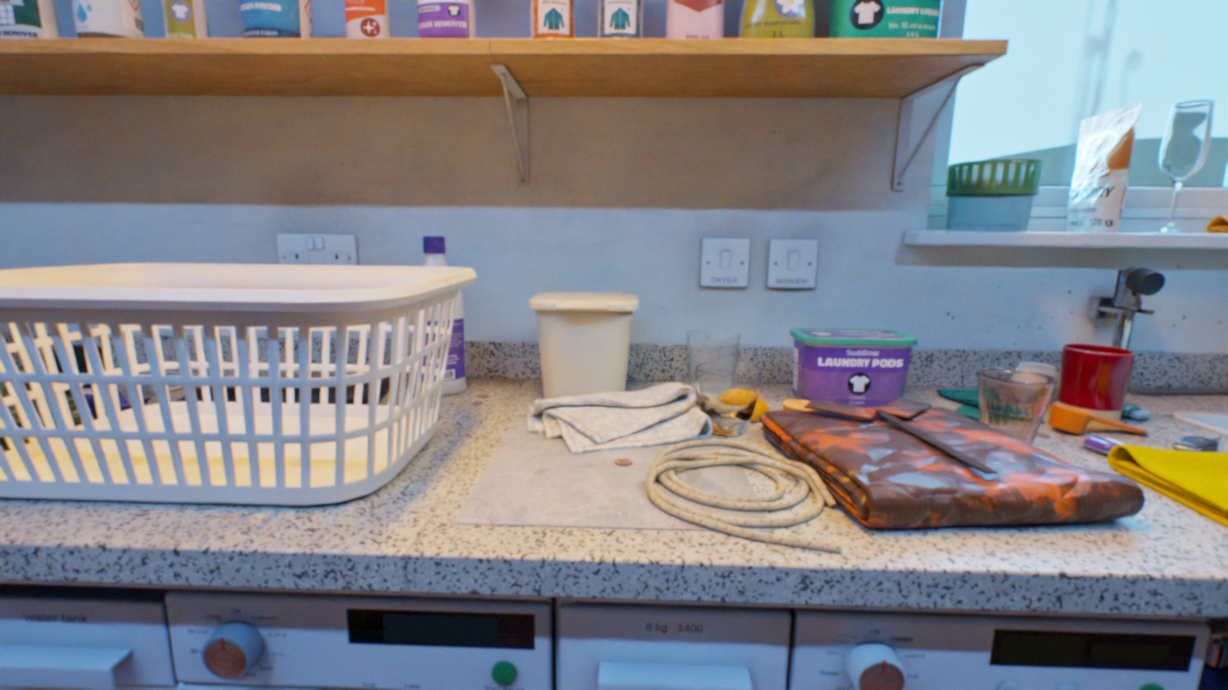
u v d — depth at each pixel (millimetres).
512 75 886
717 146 1034
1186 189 1173
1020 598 492
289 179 1070
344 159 1060
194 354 1122
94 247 1106
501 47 780
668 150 1038
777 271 1060
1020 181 1001
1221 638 706
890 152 1025
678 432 787
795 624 554
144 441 562
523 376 1108
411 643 566
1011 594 491
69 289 497
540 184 1056
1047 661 546
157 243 1100
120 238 1101
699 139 1032
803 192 1043
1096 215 1014
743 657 557
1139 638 539
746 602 502
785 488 642
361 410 846
